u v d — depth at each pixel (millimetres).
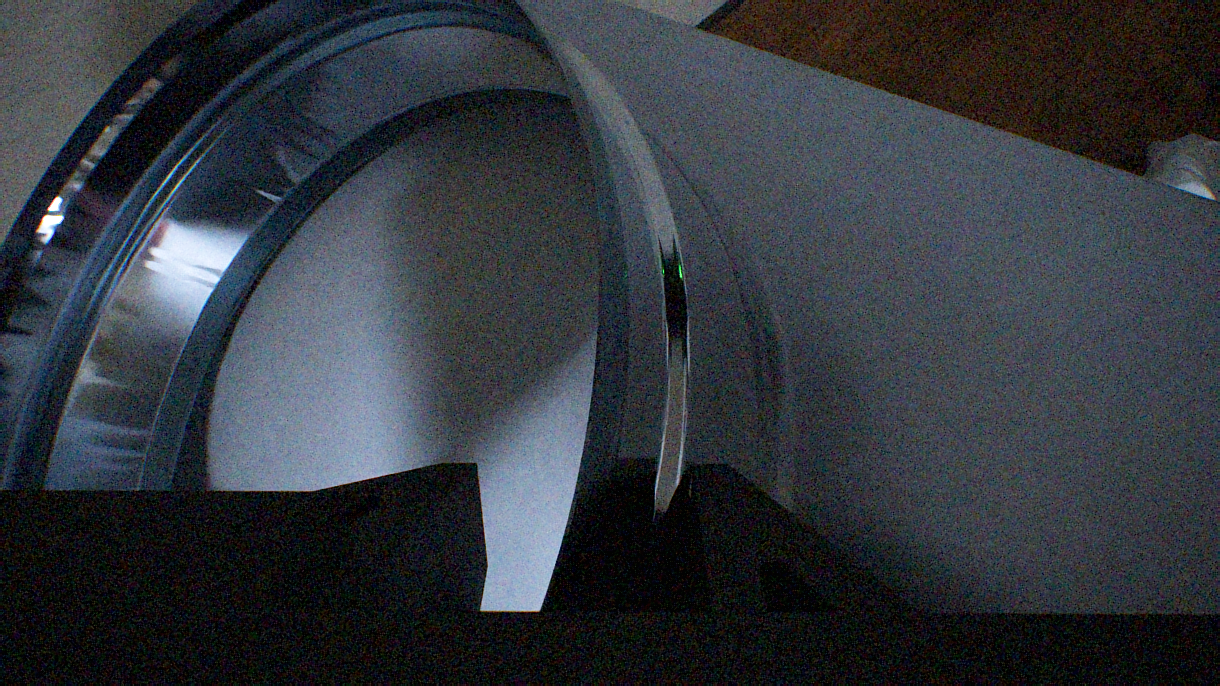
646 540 89
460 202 215
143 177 175
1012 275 111
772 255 131
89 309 182
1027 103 700
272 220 198
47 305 174
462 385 220
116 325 186
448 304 218
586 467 77
